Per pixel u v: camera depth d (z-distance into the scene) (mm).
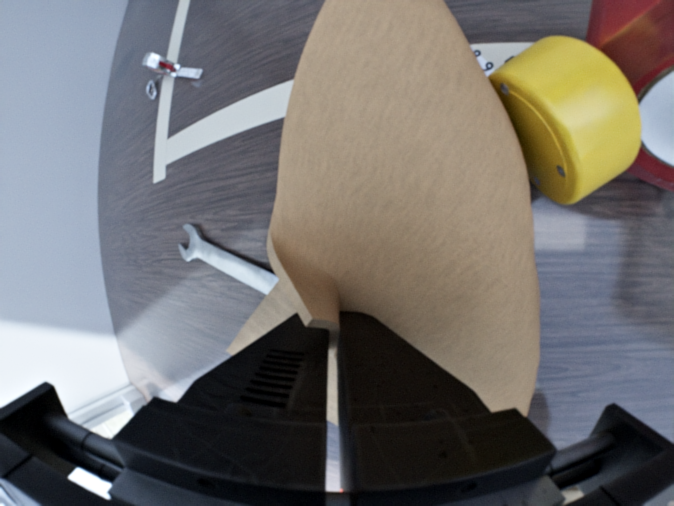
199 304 199
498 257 65
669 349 60
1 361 164
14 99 164
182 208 195
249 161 157
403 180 65
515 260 64
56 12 173
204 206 182
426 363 64
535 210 92
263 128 150
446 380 55
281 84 140
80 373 273
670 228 58
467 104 52
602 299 79
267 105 147
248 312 173
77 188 284
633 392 69
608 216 75
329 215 90
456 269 72
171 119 197
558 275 90
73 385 257
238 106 157
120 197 265
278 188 91
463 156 57
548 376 94
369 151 64
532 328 72
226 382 51
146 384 308
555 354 92
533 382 83
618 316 75
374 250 90
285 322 90
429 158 59
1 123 157
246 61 151
